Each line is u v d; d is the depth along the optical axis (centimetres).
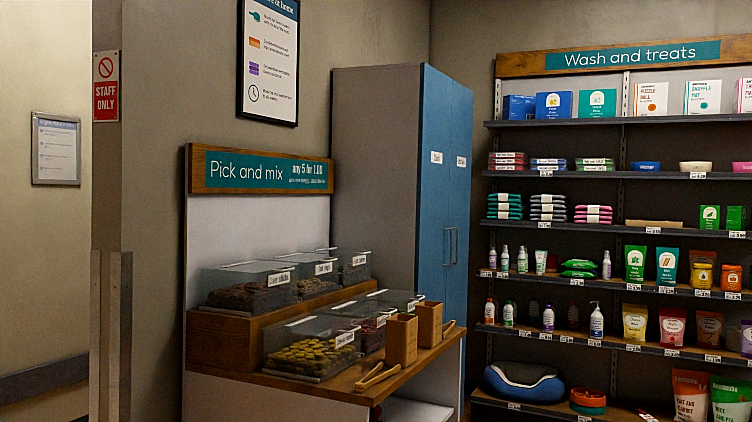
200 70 189.5
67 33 290.4
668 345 300.0
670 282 298.5
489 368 339.7
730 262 312.5
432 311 205.9
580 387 327.4
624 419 306.1
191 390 184.0
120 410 165.6
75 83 295.3
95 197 167.3
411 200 251.3
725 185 312.5
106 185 165.3
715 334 302.1
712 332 302.6
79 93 297.6
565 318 349.0
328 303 217.0
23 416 278.0
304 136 248.7
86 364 305.9
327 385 165.7
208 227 192.1
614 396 337.3
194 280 187.1
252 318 175.2
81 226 301.6
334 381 169.2
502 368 345.6
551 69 345.8
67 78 291.2
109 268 165.6
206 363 181.1
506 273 329.6
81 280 303.0
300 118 245.2
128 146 164.4
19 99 269.8
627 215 333.1
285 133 235.5
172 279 181.8
